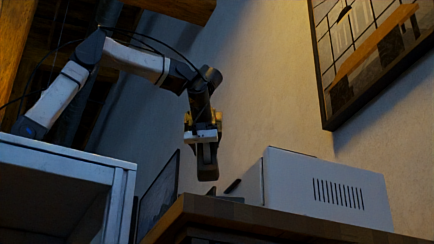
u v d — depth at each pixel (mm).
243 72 3144
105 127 8838
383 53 1772
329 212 1227
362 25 1939
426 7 1618
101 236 869
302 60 2435
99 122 9890
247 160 2763
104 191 915
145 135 5475
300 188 1230
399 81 1725
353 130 1907
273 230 1039
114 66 1320
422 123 1573
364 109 1873
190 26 4738
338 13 2132
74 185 896
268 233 1053
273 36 2837
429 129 1539
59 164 873
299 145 2265
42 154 868
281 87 2582
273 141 2520
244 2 3446
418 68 1651
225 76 3448
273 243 1055
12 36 3160
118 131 7335
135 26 8117
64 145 9085
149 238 1150
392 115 1716
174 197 3804
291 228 1050
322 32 2223
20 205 1063
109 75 8700
